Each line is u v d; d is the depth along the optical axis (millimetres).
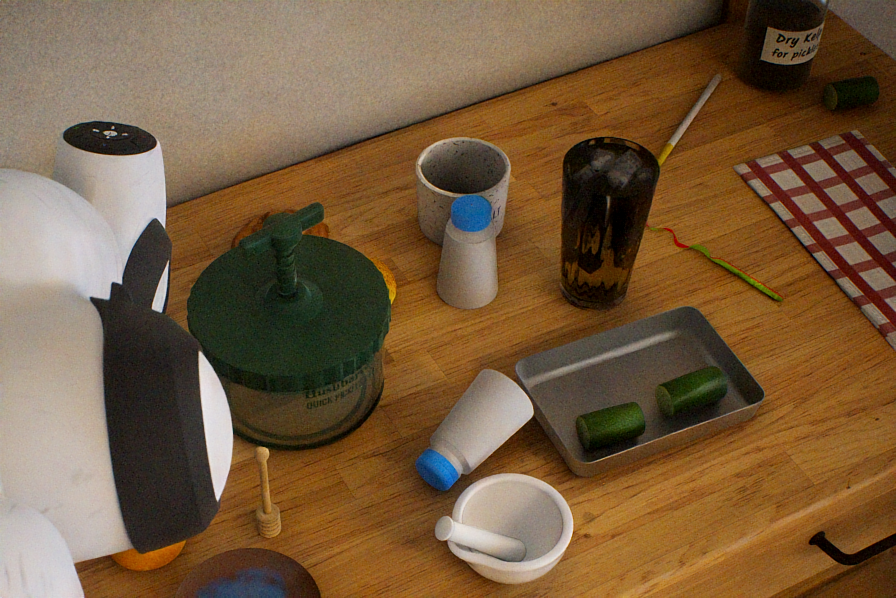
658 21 1601
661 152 1477
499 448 1235
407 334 1329
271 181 1482
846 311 1326
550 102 1552
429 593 1140
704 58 1596
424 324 1337
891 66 1577
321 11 1376
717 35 1625
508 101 1556
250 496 1212
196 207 1460
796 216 1410
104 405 555
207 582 1142
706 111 1532
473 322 1336
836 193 1432
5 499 523
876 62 1582
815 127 1508
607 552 1159
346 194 1464
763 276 1361
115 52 1303
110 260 697
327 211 1447
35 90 1293
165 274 987
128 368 559
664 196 1442
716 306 1337
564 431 1242
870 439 1224
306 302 1193
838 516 1285
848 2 1728
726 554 1160
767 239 1395
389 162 1495
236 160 1468
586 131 1516
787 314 1326
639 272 1371
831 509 1195
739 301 1340
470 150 1399
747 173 1456
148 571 1166
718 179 1457
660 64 1591
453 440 1182
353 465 1229
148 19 1293
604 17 1557
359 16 1402
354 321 1186
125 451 552
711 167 1470
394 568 1158
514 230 1417
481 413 1188
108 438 553
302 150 1500
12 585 489
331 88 1455
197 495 570
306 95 1447
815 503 1182
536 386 1277
